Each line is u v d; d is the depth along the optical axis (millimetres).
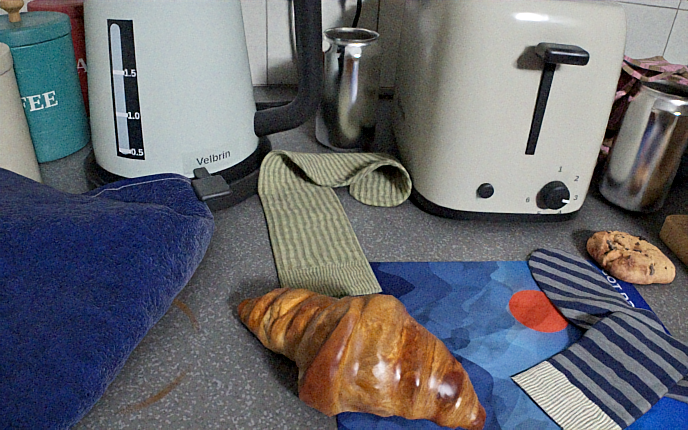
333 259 376
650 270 364
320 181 461
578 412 266
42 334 256
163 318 321
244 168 450
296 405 270
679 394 269
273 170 463
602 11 342
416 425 261
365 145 537
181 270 325
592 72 358
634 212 459
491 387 284
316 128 544
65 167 489
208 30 374
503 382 287
